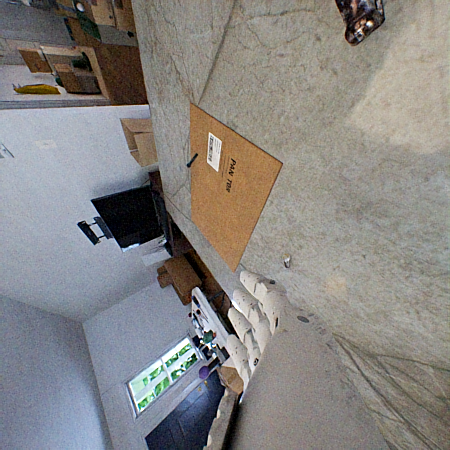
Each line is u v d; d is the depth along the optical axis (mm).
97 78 4339
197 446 2701
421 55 135
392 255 204
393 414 294
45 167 1419
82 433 2140
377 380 293
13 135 1195
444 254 169
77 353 2817
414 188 167
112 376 3032
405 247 191
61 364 2357
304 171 249
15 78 4374
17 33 2890
